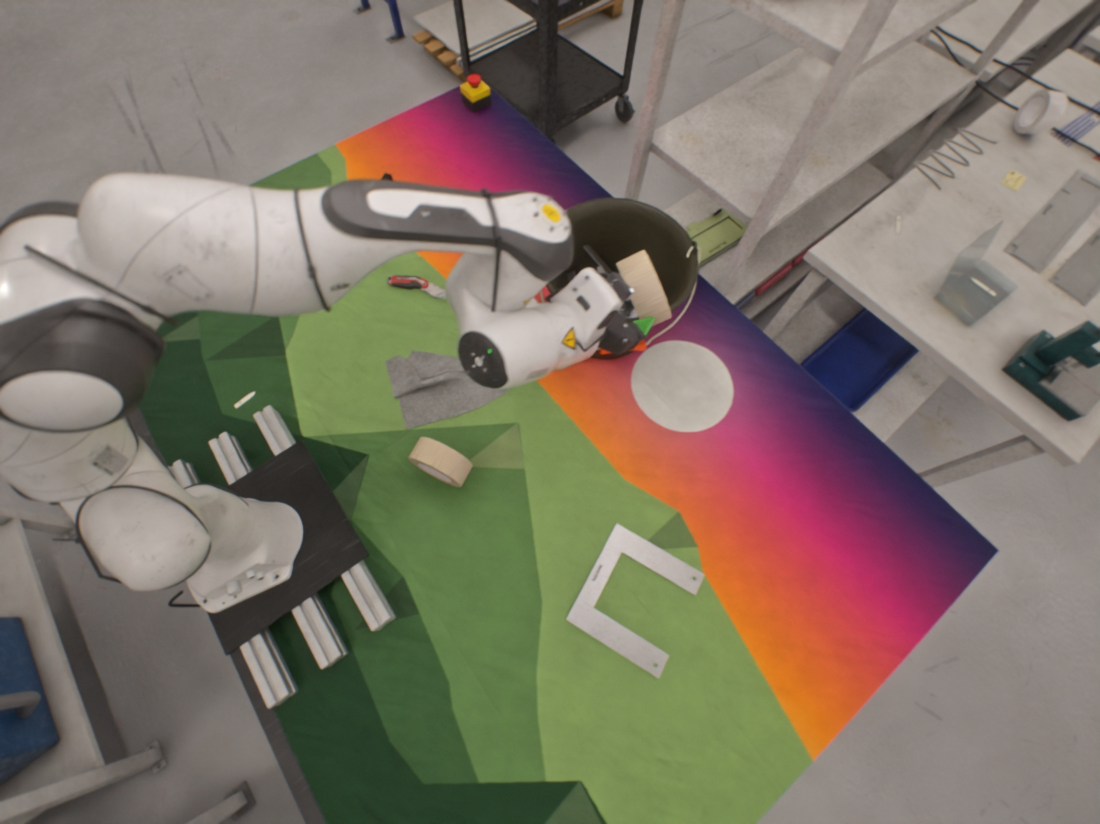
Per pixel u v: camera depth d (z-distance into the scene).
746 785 0.781
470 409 1.057
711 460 1.009
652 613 0.890
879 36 0.756
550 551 0.936
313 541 0.900
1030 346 0.985
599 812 0.768
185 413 1.058
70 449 0.436
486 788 0.782
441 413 1.053
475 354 0.514
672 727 0.816
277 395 1.075
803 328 1.701
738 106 1.227
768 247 1.495
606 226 1.035
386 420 1.049
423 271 1.214
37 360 0.309
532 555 0.933
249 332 1.143
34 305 0.319
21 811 0.984
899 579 0.910
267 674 0.821
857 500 0.973
